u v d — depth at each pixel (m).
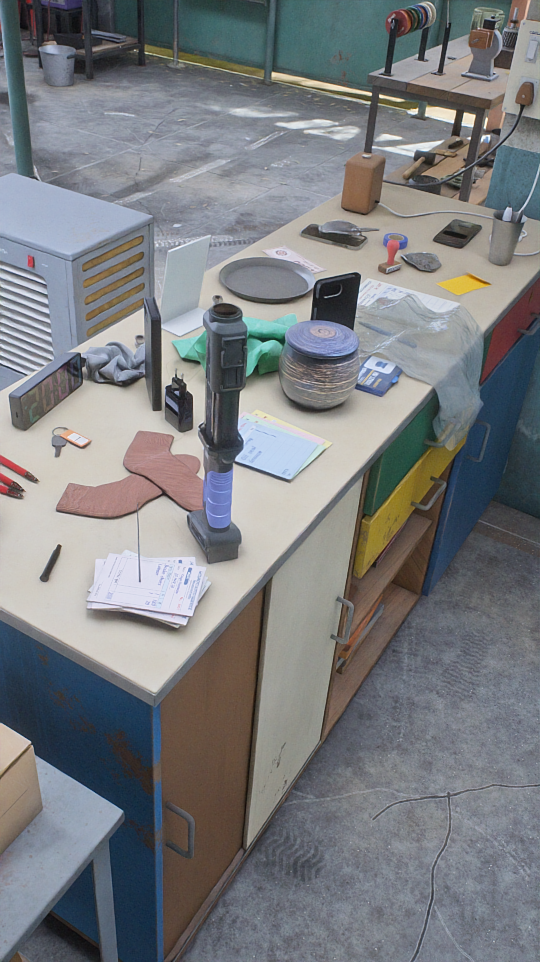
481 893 1.750
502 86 3.853
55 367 1.395
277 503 1.256
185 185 4.848
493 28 3.799
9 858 0.970
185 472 1.273
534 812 1.901
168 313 1.648
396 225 2.141
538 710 2.121
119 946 1.482
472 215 2.229
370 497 1.486
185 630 1.052
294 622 1.415
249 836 1.663
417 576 2.240
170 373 1.521
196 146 5.406
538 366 2.462
